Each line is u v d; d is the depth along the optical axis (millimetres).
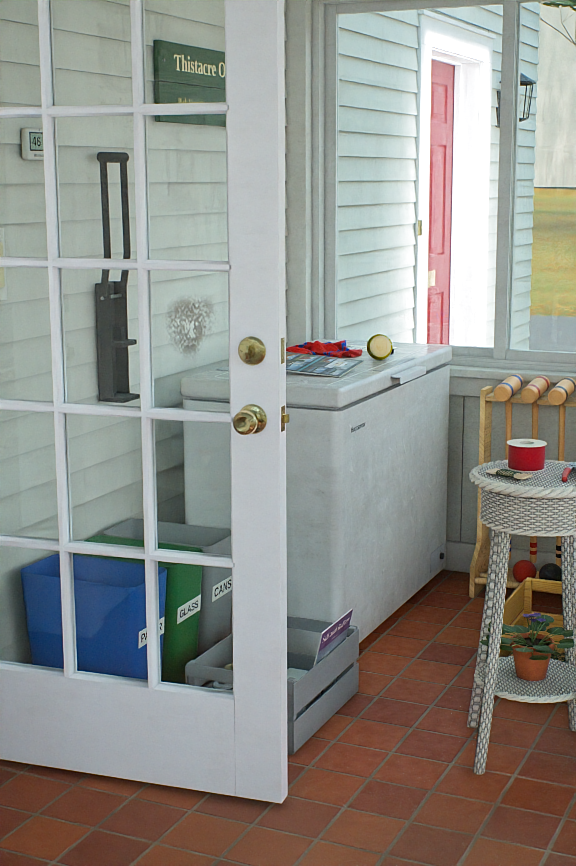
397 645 3980
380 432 3906
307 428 3642
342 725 3400
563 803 2973
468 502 4672
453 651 3928
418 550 4336
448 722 3417
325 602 3717
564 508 2997
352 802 2981
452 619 4217
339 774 3121
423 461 4312
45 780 3094
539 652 3093
